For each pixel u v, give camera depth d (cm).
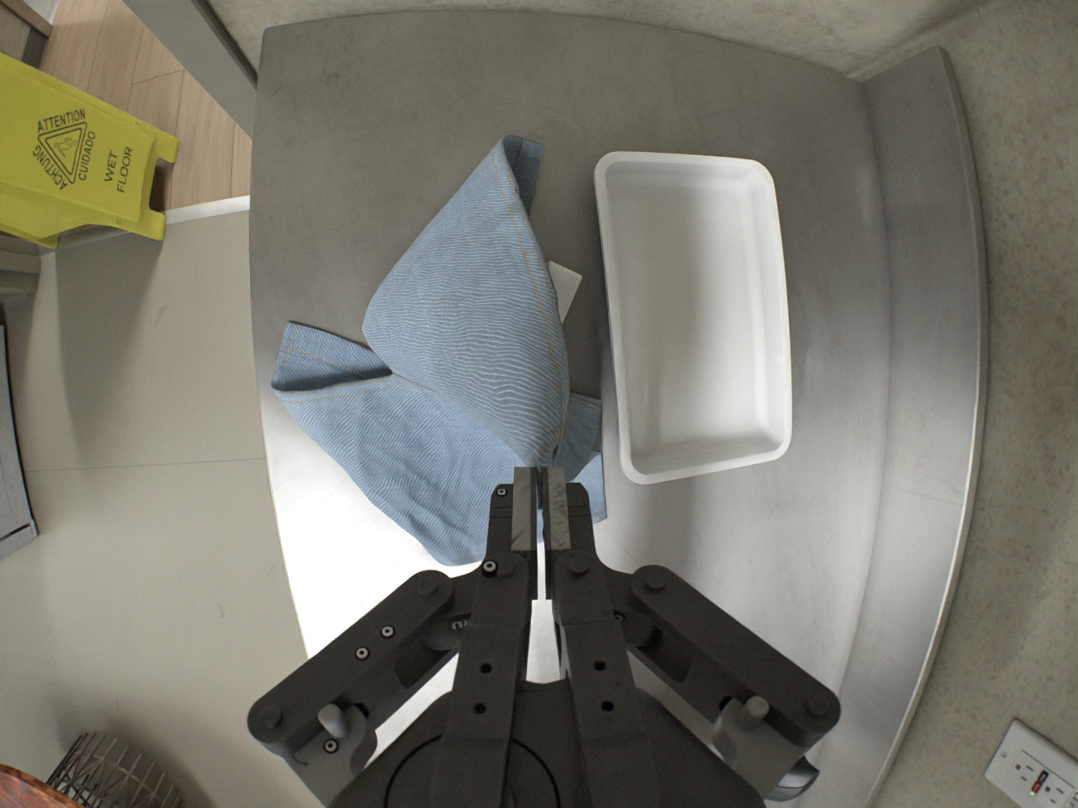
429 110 29.1
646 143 31.8
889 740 34.7
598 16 33.7
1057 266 21.6
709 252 33.3
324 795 7.5
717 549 37.3
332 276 29.7
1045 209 21.5
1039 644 22.7
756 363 35.0
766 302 33.5
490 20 28.6
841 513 39.4
